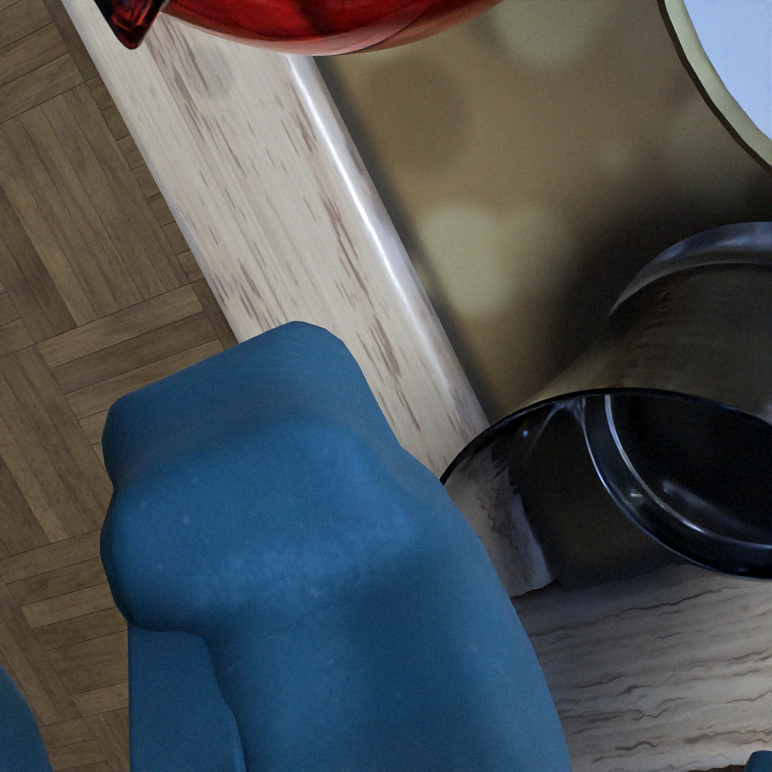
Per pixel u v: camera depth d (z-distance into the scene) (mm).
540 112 338
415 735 74
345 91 354
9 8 1174
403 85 348
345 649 79
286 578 83
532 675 81
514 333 362
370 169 359
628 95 329
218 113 367
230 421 85
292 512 83
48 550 1382
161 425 89
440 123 348
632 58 326
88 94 1179
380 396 381
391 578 82
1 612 1435
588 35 328
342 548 83
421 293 369
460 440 378
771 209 328
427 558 82
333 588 83
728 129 272
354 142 358
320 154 361
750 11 277
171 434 87
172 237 1202
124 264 1229
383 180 359
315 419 83
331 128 359
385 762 73
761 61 277
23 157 1224
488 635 78
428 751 72
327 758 74
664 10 268
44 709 1465
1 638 1449
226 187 374
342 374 91
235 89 363
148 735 78
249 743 75
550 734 81
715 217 333
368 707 76
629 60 326
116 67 372
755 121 272
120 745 1446
